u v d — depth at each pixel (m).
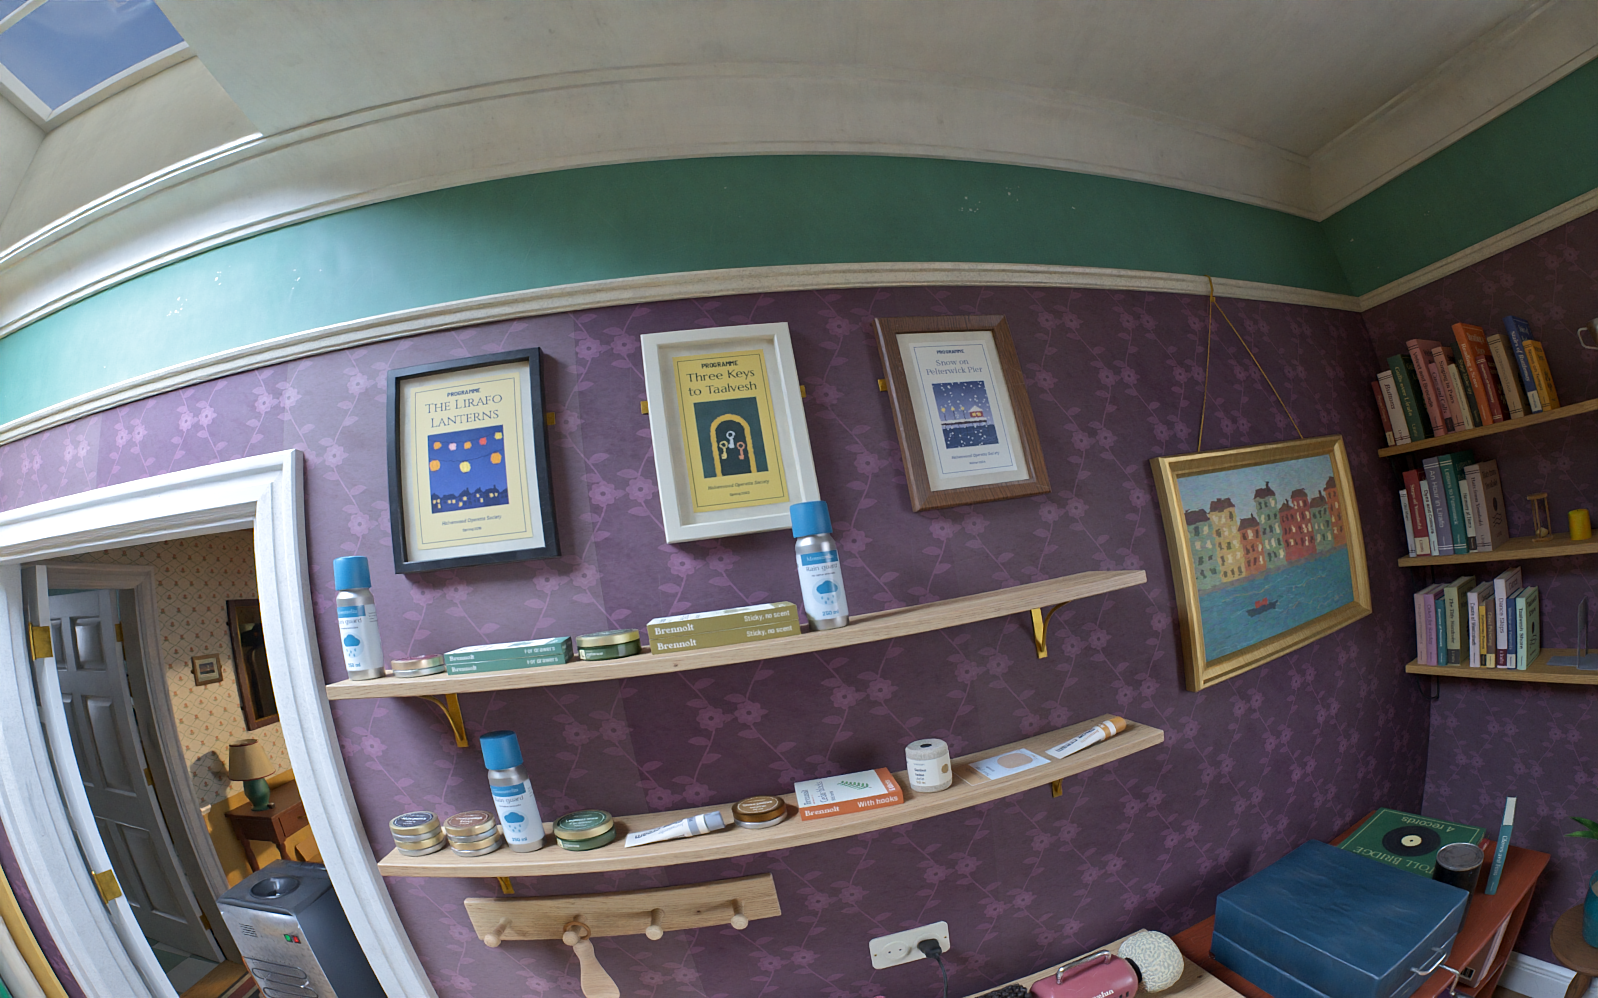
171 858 1.397
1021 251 1.048
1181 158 1.147
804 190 0.996
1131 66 0.895
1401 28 0.578
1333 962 0.489
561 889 0.745
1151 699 0.945
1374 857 0.795
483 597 0.805
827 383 0.939
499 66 0.759
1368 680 1.054
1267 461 1.053
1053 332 1.026
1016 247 1.048
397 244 0.863
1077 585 0.795
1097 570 0.964
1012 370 0.975
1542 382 0.672
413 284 0.858
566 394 0.872
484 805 0.751
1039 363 1.009
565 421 0.865
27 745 0.587
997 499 0.931
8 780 0.496
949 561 0.924
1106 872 0.880
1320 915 0.603
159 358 0.750
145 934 1.274
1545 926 0.482
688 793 0.805
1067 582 0.853
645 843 0.682
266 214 0.803
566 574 0.831
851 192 1.010
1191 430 1.047
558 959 0.717
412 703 0.760
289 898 0.909
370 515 0.793
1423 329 1.062
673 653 0.718
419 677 0.667
